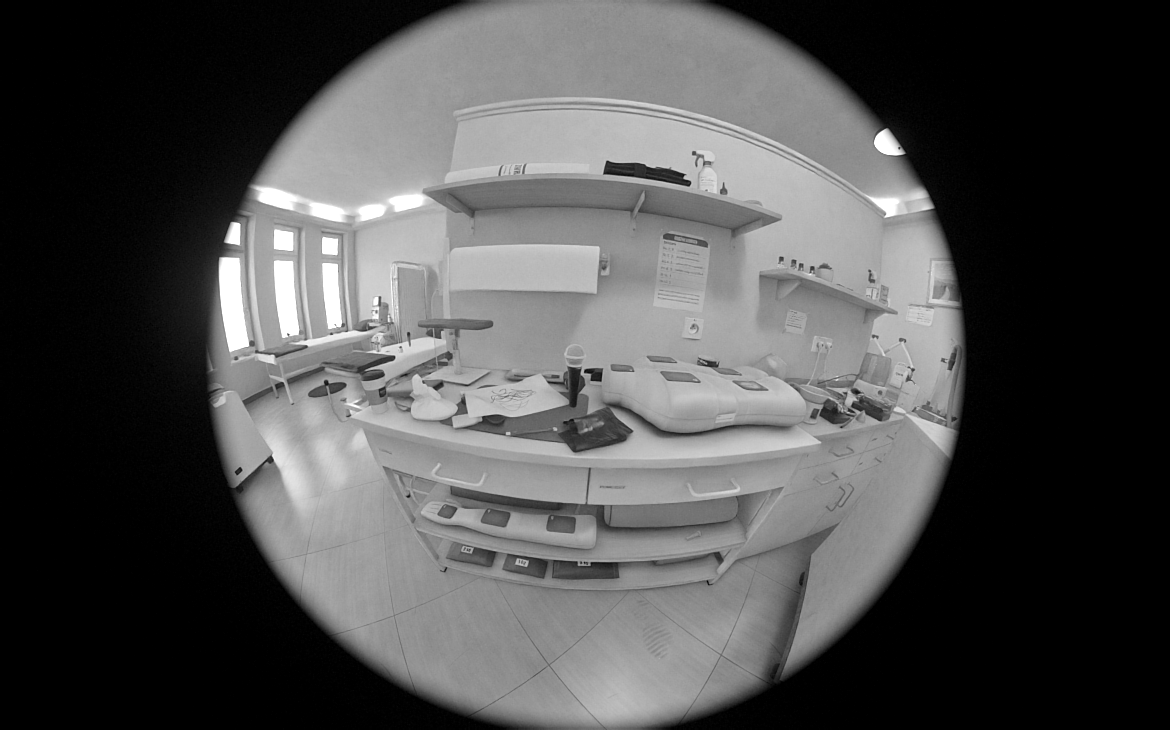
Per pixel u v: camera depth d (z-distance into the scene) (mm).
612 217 686
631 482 427
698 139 581
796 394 440
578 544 523
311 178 1195
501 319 790
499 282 614
